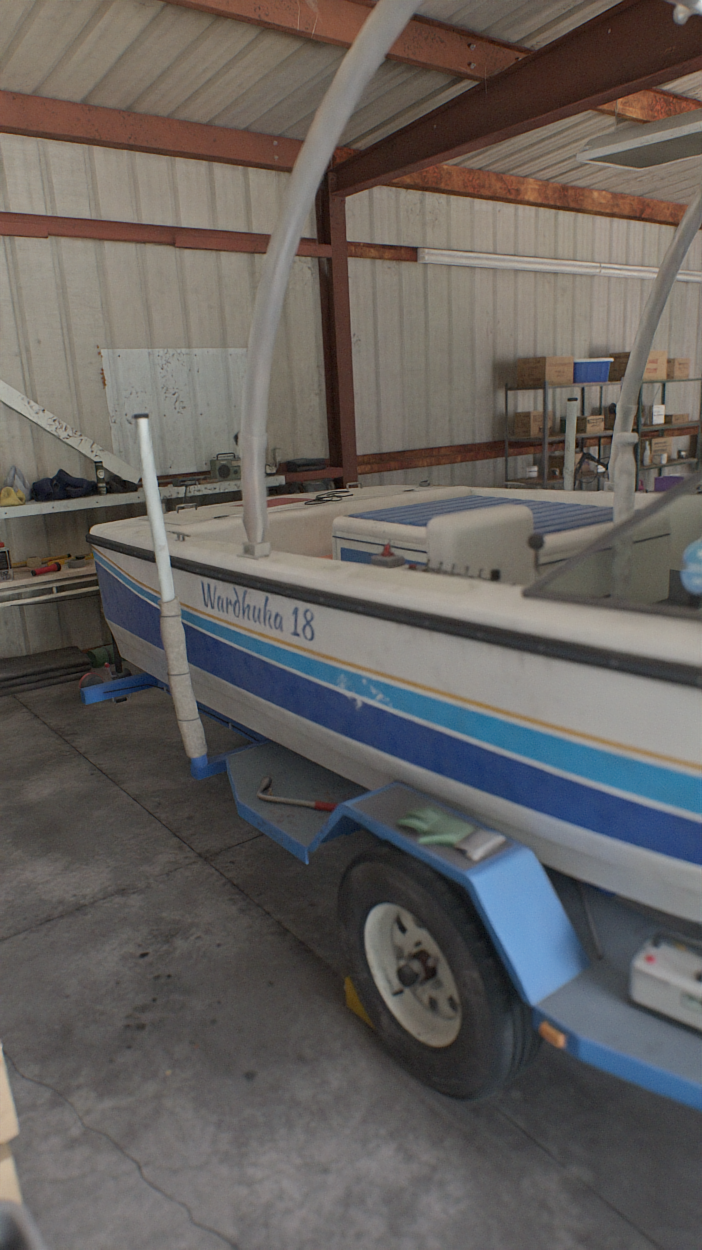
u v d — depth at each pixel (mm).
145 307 6060
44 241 5535
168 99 5461
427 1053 2143
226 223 6298
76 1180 1998
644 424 9360
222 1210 1905
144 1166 2025
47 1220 1902
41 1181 2000
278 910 3013
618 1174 1944
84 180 5620
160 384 6194
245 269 6453
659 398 10061
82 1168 2028
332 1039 2396
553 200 8151
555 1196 1899
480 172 7523
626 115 6017
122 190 5782
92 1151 2073
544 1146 2025
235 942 2847
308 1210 1895
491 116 5274
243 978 2668
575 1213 1857
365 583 2198
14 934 2952
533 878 1929
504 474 8641
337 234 6668
